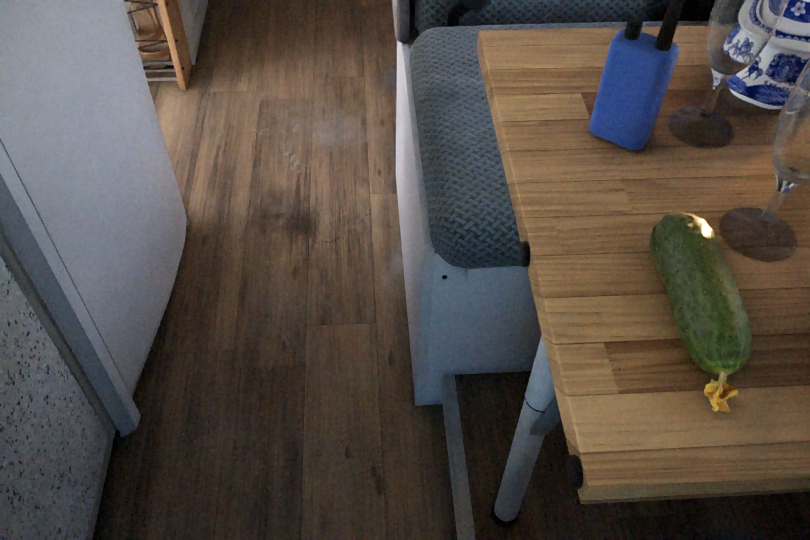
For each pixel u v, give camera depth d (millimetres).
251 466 1370
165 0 1924
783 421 500
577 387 516
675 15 589
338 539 1282
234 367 1513
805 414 504
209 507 1317
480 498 1220
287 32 2344
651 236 578
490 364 1360
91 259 1178
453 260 1050
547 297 569
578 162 674
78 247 1132
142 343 1416
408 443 1405
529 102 732
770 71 676
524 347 1323
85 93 1117
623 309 562
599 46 800
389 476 1360
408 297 1544
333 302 1628
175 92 2128
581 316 557
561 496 1224
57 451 1110
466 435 1296
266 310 1611
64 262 1091
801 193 650
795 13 669
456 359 1340
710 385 502
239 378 1496
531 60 781
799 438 492
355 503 1326
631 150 686
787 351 538
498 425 1310
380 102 2108
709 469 476
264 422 1431
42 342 1073
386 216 1806
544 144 690
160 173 1455
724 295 511
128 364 1356
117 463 1370
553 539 1177
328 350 1543
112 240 1250
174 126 2026
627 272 587
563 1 1384
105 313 1244
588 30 821
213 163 1927
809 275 587
